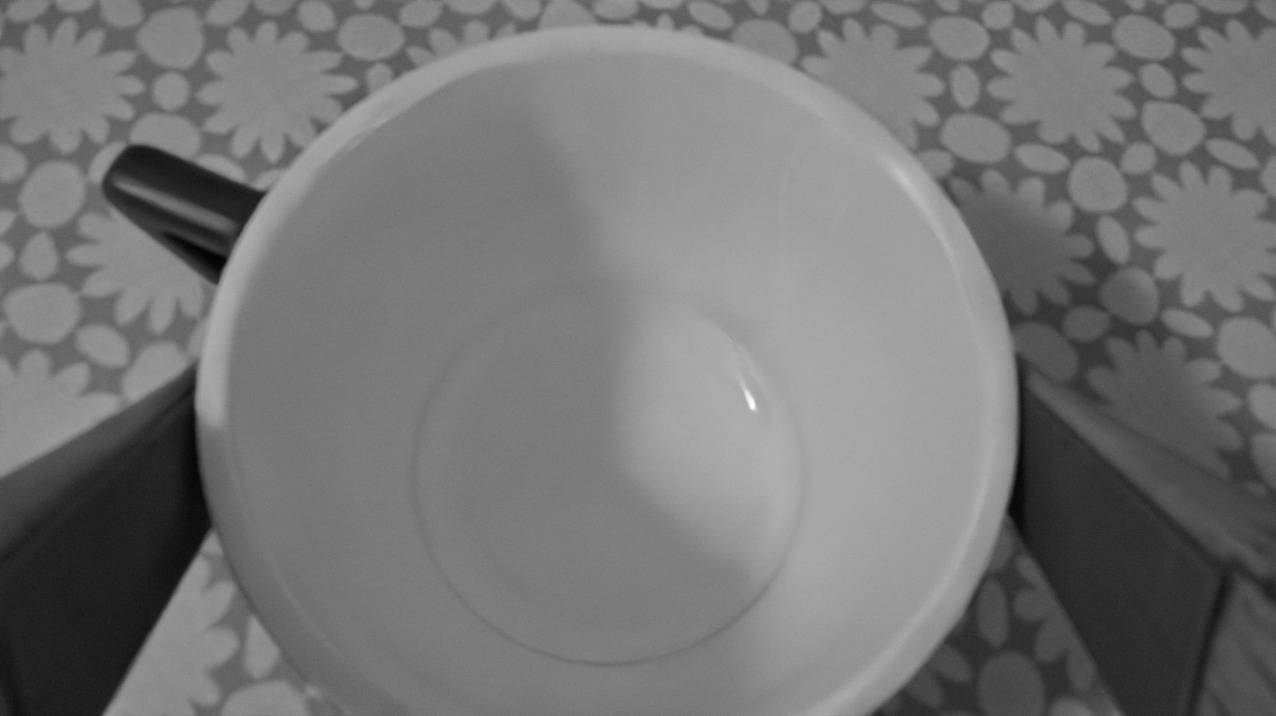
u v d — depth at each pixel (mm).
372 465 146
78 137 188
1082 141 199
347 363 142
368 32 198
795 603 143
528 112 140
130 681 158
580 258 163
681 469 166
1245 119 202
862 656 113
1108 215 193
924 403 134
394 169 135
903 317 138
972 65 203
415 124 132
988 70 203
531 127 142
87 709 92
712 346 171
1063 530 109
